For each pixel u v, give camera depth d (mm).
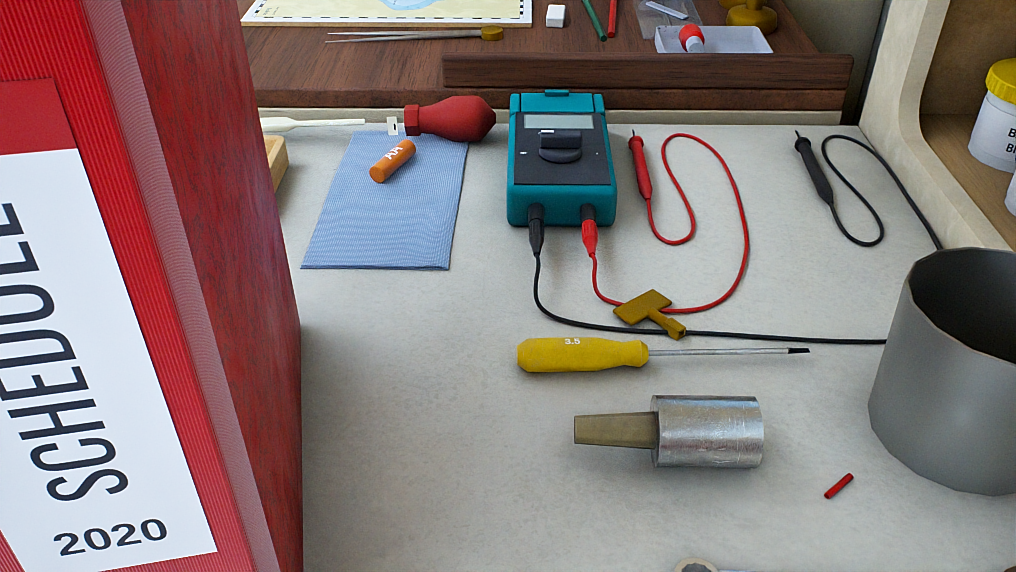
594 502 413
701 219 616
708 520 404
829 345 505
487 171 672
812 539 396
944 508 410
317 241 589
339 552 390
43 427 212
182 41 251
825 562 386
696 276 561
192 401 218
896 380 422
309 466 431
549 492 418
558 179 593
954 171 622
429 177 661
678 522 403
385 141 710
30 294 190
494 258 577
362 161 681
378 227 604
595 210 595
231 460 244
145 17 207
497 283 554
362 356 498
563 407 464
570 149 616
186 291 213
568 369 482
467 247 588
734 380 481
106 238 185
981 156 633
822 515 407
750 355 498
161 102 213
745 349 489
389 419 457
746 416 412
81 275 189
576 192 588
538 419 457
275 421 349
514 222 603
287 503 354
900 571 382
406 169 671
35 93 164
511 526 402
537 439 446
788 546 393
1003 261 438
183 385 214
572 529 400
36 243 183
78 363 203
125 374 208
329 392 474
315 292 547
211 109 288
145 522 240
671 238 597
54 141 170
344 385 478
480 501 413
